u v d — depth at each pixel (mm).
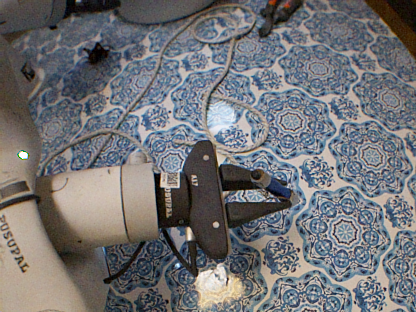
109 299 389
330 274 392
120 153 398
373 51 409
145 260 391
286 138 399
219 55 406
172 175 222
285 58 406
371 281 391
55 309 163
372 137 401
